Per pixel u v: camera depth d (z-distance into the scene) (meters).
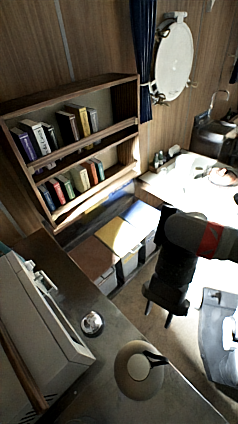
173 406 0.543
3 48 0.640
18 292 0.575
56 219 1.029
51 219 0.940
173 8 1.049
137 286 1.727
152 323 1.494
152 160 1.722
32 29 0.668
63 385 0.517
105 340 0.690
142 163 1.635
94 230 1.525
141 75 1.007
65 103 0.900
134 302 1.626
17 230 1.073
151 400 0.558
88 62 0.880
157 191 1.517
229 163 2.743
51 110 0.871
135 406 0.551
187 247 0.346
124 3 0.847
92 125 0.913
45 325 0.503
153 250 1.931
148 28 0.868
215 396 1.143
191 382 1.206
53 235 1.287
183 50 1.190
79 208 1.076
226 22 1.467
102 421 0.532
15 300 0.557
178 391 0.568
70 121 0.816
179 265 0.376
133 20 0.833
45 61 0.754
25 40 0.671
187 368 1.263
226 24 1.480
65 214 1.051
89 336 0.691
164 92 1.271
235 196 1.368
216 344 1.215
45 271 0.918
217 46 1.548
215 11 1.310
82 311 0.772
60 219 1.026
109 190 1.168
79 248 1.403
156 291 0.428
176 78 1.283
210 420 0.513
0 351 0.462
